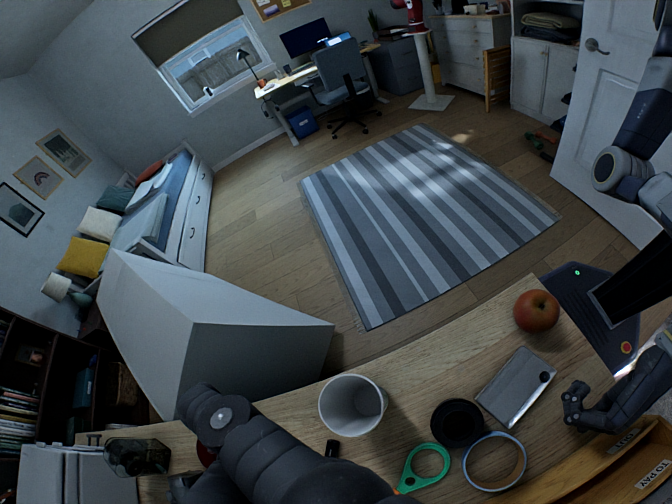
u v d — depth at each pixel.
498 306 0.336
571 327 0.266
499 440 0.223
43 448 0.216
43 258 1.181
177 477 0.247
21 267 0.970
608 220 0.932
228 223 2.200
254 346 0.695
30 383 0.704
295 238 1.745
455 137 1.812
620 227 0.862
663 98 0.141
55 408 0.767
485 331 0.323
